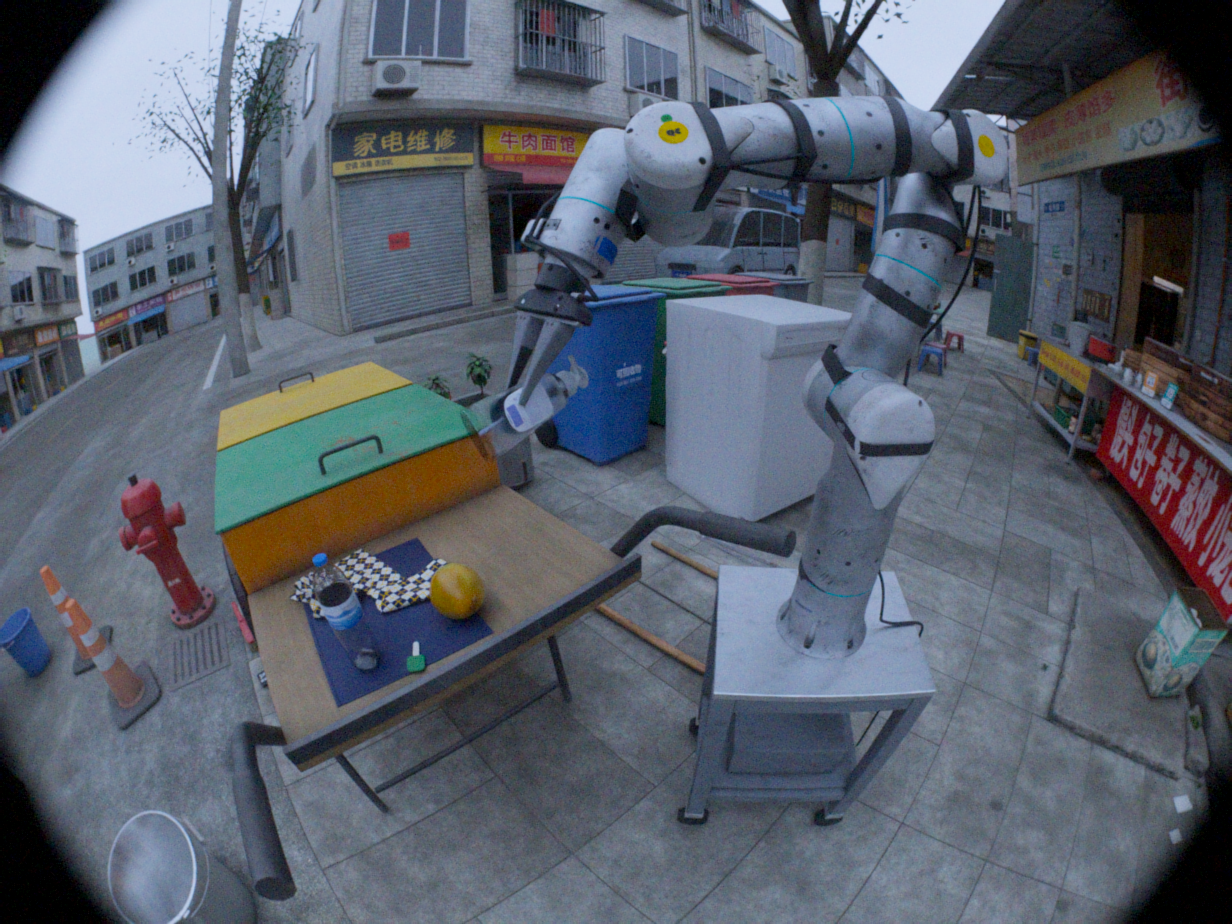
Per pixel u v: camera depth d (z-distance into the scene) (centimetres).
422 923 61.1
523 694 126.5
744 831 85.7
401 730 111.2
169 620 131.8
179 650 118.9
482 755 106.8
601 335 218.5
